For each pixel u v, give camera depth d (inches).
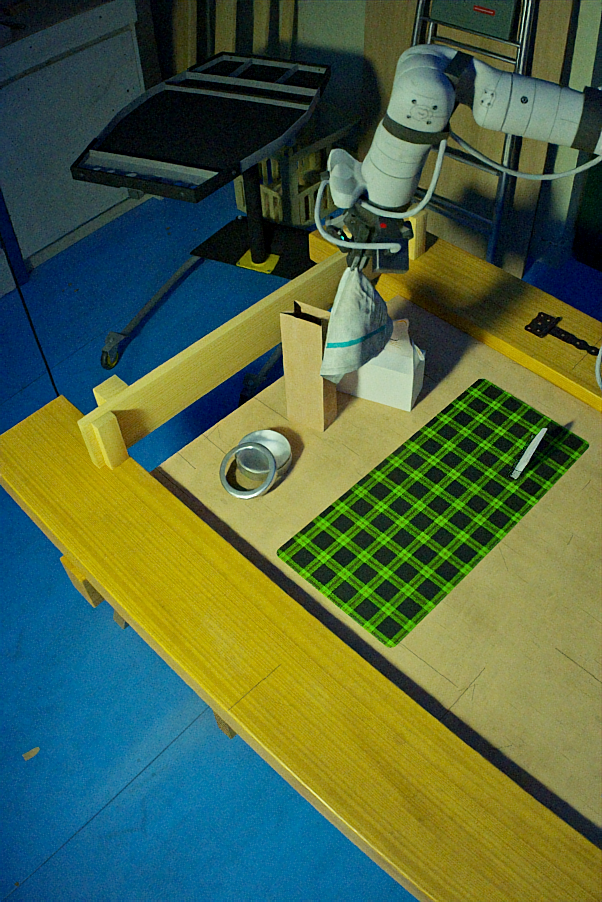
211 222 120.86
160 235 119.24
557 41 84.80
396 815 39.69
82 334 105.02
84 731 69.45
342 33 109.57
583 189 104.22
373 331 48.38
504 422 58.76
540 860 37.55
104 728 69.64
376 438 58.30
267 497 55.20
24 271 111.99
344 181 38.11
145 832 63.28
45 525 53.05
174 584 49.54
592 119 32.21
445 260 69.99
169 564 50.52
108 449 54.26
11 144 99.16
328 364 47.96
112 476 55.38
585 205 104.37
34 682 72.70
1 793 65.39
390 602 49.42
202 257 108.89
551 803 40.63
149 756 67.85
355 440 58.25
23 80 95.19
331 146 123.32
